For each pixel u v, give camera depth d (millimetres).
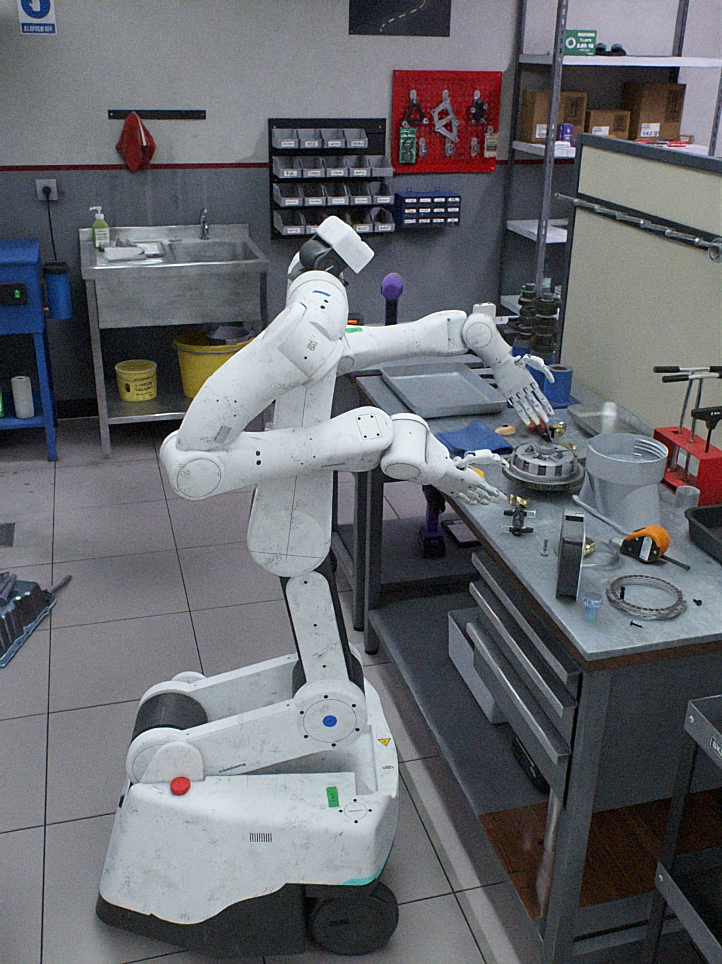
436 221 4865
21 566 3539
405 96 4700
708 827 2185
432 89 4721
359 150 4752
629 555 1816
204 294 4242
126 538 3750
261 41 4446
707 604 1661
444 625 2922
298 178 4727
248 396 1483
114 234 4593
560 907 1800
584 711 1622
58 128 4364
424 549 3285
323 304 1501
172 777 1983
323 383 1727
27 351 4721
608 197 2518
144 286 4158
